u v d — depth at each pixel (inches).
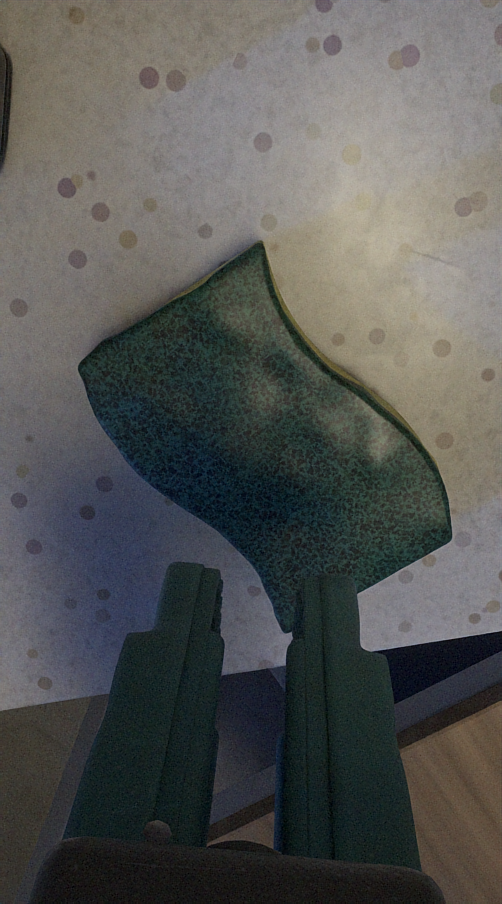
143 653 4.84
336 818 3.81
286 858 2.29
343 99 8.50
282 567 9.14
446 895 16.92
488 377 9.37
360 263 9.03
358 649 5.00
